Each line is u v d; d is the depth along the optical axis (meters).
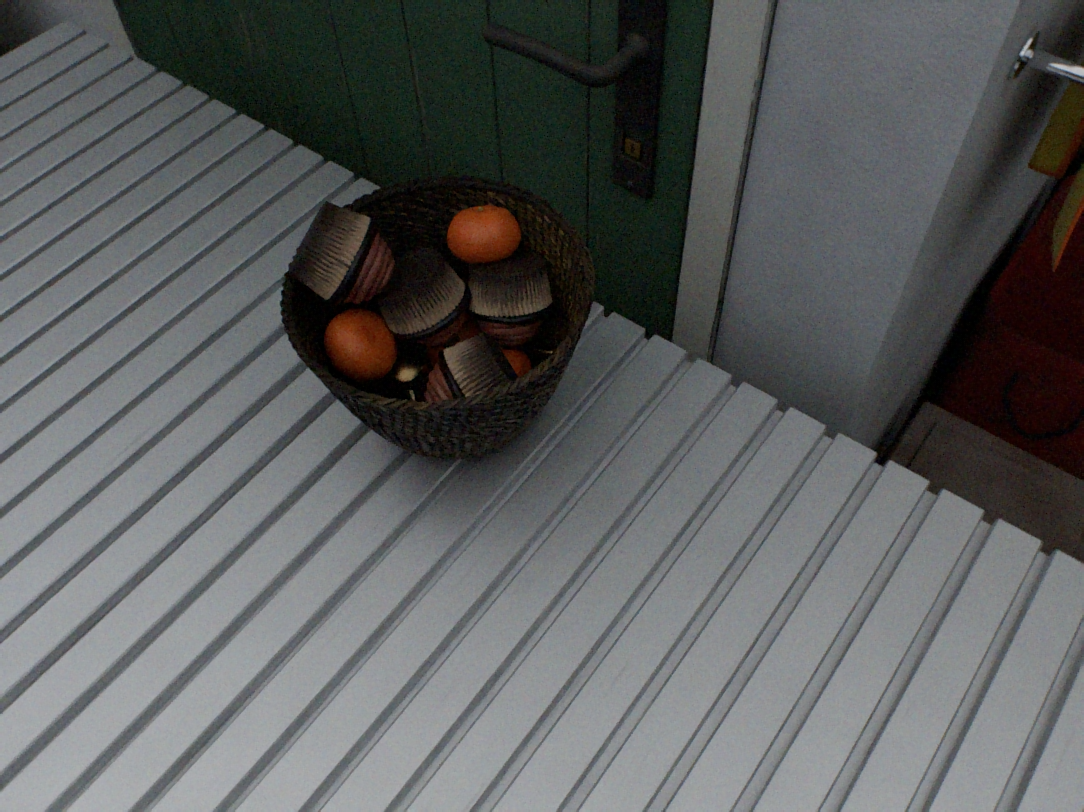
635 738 0.585
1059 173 0.781
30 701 0.608
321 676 0.613
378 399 0.579
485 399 0.578
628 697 0.600
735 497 0.682
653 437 0.714
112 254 0.840
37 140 0.934
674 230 0.890
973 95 0.622
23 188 0.898
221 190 0.885
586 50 0.806
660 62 0.760
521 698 0.601
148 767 0.582
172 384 0.754
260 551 0.666
